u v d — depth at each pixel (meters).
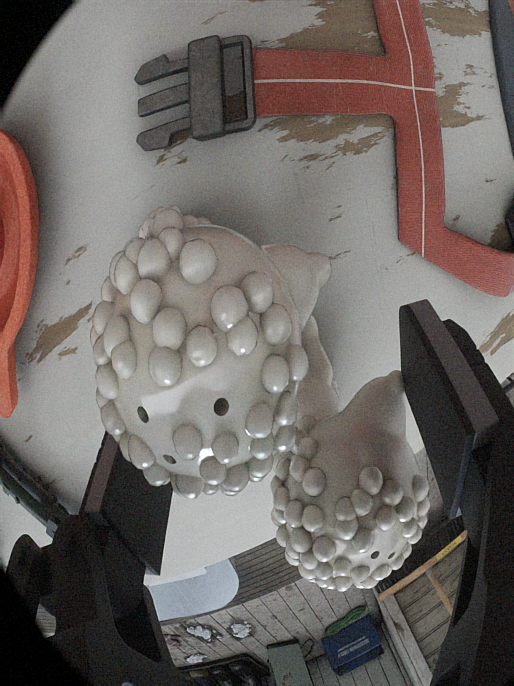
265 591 1.145
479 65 0.122
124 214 0.106
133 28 0.082
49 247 0.098
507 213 0.153
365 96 0.112
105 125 0.092
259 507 0.162
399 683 1.207
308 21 0.100
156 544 0.063
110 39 0.080
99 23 0.075
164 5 0.083
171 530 0.153
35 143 0.082
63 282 0.104
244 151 0.112
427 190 0.130
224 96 0.097
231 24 0.094
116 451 0.060
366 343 0.150
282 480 0.084
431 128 0.122
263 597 1.162
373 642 1.314
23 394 0.109
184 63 0.088
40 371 0.110
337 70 0.107
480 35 0.116
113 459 0.058
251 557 1.058
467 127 0.131
